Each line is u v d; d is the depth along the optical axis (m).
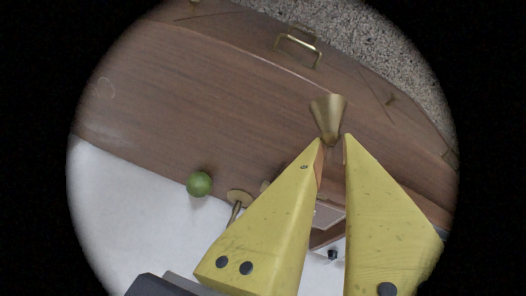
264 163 0.408
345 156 0.097
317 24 0.799
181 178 0.537
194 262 0.450
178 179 0.545
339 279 0.558
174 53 0.264
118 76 0.312
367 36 0.777
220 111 0.331
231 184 0.501
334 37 0.824
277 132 0.338
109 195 0.465
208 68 0.274
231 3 0.693
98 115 0.409
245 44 0.309
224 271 0.051
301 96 0.277
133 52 0.271
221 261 0.054
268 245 0.055
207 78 0.287
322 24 0.793
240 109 0.319
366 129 0.292
